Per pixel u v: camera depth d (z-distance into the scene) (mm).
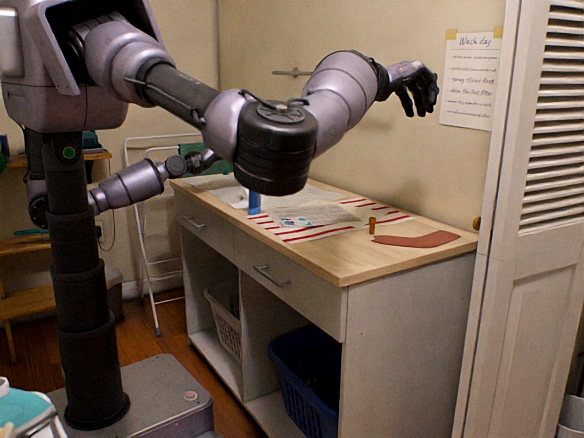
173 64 910
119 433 1478
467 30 1420
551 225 1169
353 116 887
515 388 1287
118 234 2833
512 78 1023
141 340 2512
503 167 1063
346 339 1273
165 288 3059
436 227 1562
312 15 2040
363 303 1270
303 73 1964
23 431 647
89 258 1393
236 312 2468
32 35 965
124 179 1701
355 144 1935
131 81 844
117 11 1063
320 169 2165
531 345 1265
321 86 873
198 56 2808
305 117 718
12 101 1285
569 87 1081
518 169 1054
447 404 1606
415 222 1612
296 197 1912
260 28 2415
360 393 1358
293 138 677
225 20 2722
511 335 1217
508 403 1292
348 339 1276
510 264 1130
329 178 2118
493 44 1352
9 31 1062
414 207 1715
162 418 1544
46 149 1288
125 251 2881
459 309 1500
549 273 1226
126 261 2900
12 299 2394
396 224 1592
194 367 2289
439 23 1500
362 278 1236
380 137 1807
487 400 1240
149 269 2989
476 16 1386
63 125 1118
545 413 1404
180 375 1763
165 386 1701
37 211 1572
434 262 1378
